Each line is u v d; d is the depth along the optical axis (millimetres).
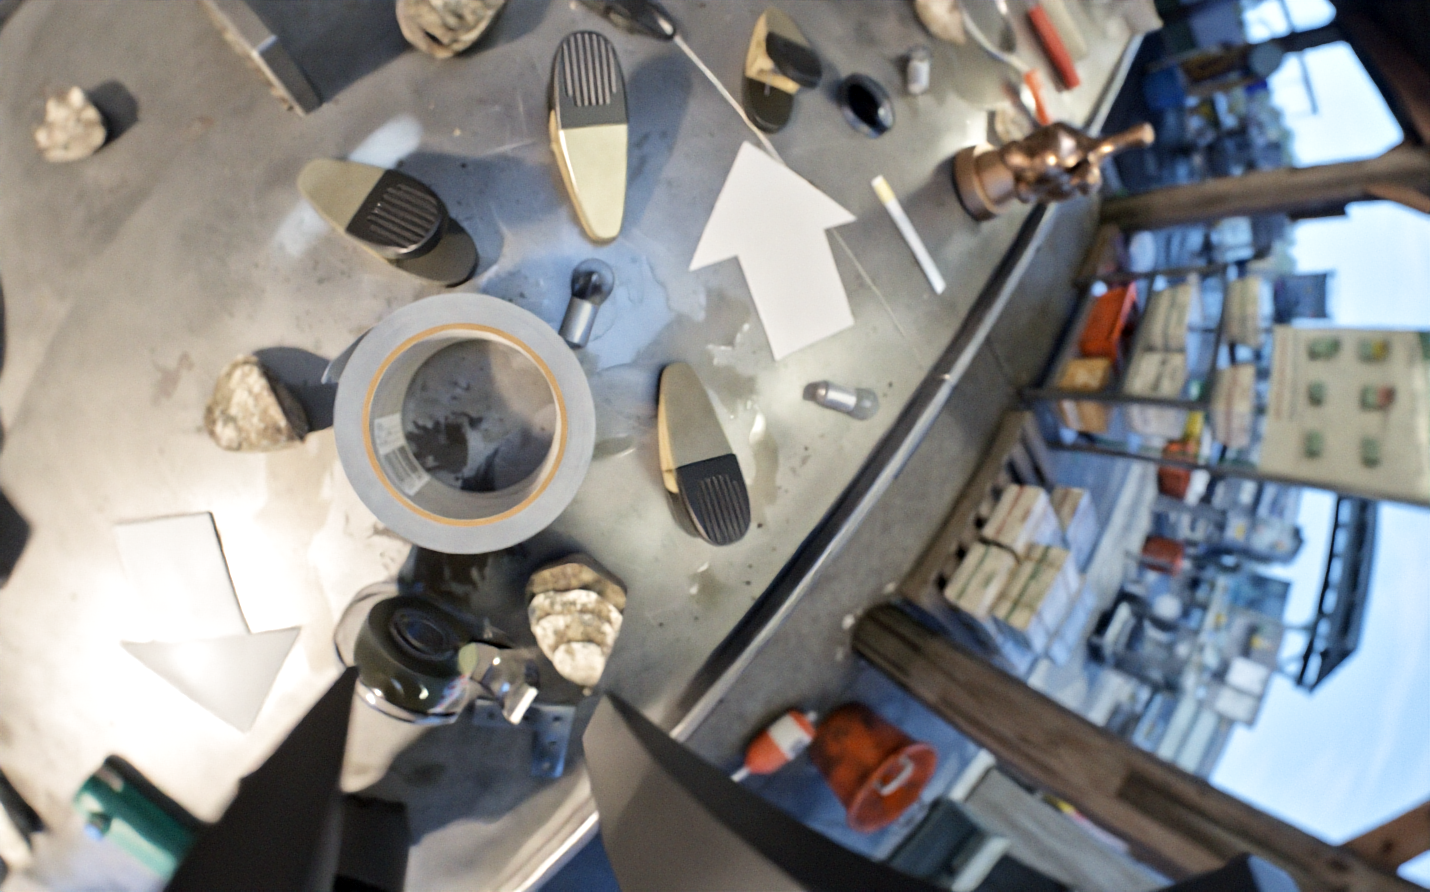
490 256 194
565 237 209
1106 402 1524
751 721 1421
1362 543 3250
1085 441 2050
